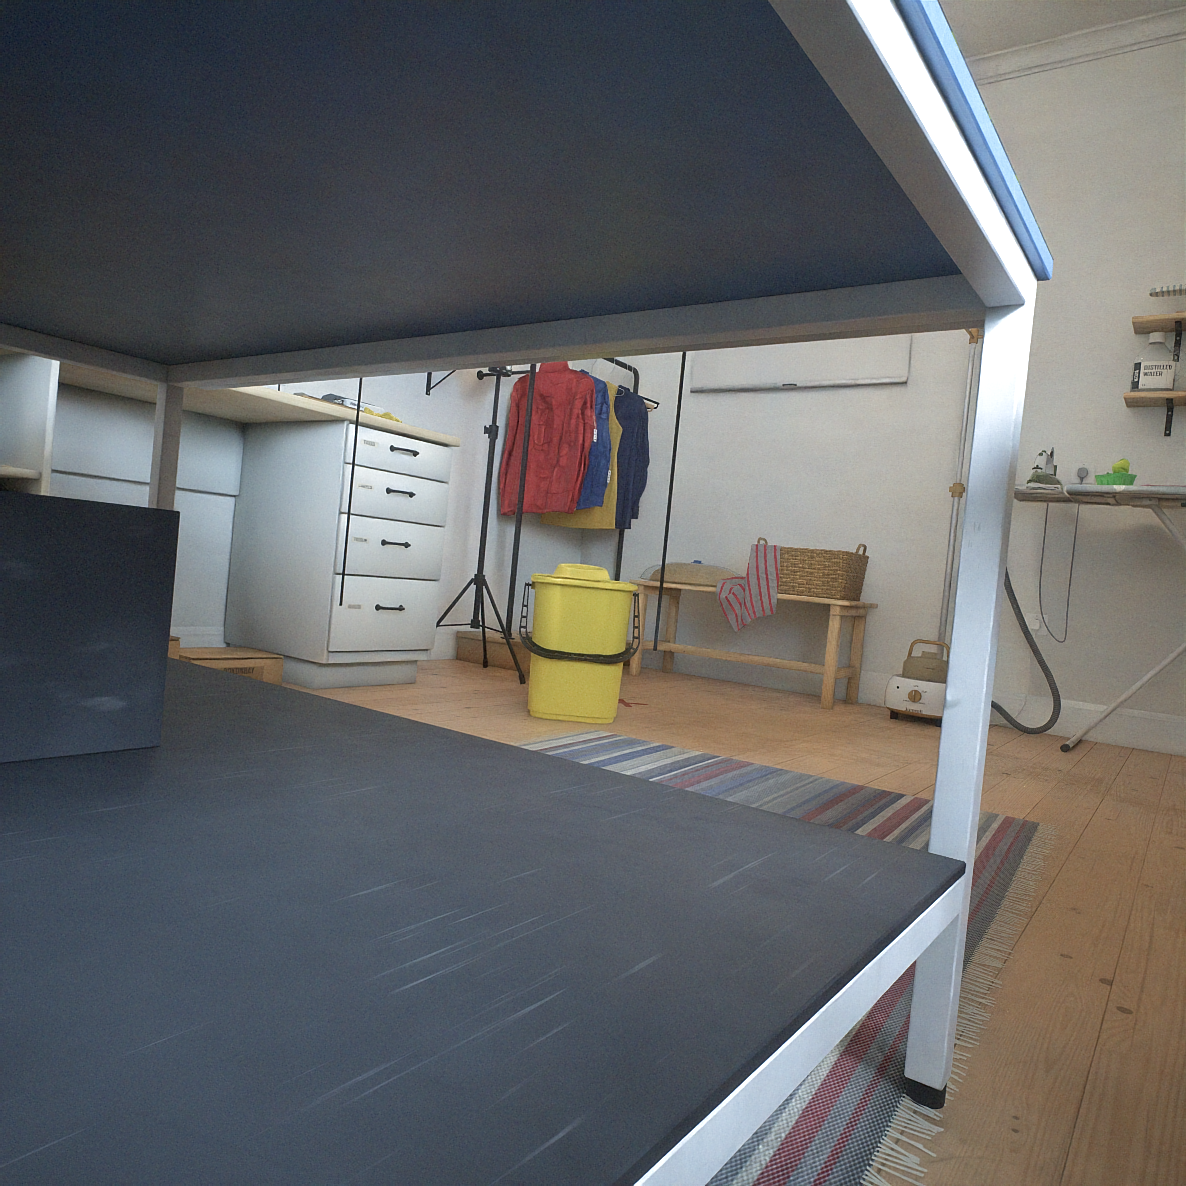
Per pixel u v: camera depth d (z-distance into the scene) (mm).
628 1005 455
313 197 765
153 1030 390
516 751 1050
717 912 596
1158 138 3273
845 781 2153
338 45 530
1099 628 3326
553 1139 342
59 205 844
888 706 3390
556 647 2604
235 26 521
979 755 776
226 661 2592
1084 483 3365
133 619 869
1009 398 767
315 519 2767
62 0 512
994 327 777
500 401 4104
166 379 1600
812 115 557
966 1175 699
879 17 427
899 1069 841
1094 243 3382
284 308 1136
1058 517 3419
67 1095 340
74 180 779
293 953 476
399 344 1236
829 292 867
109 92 615
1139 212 3300
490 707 2743
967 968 1097
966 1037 924
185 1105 341
